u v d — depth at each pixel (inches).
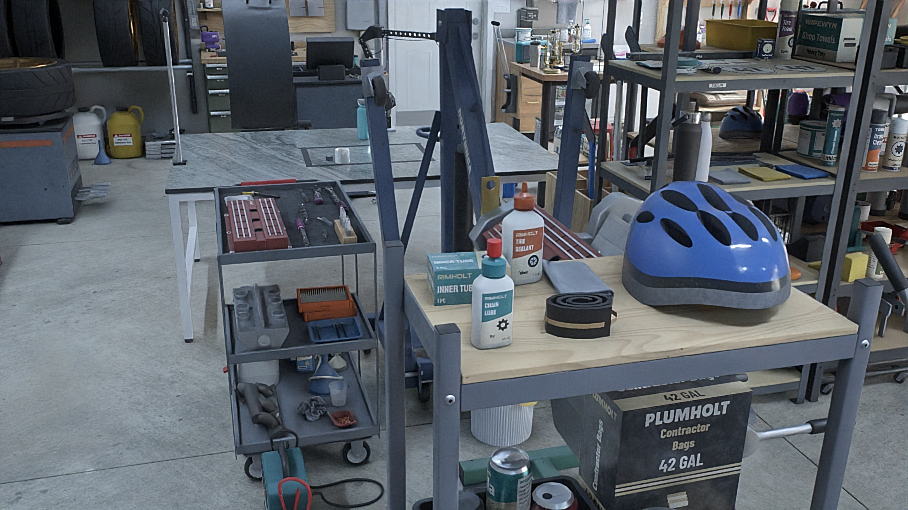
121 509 107.82
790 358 39.78
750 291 38.86
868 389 140.49
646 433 47.55
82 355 147.75
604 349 37.43
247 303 111.21
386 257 44.00
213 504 109.06
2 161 207.91
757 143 145.93
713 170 127.48
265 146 173.45
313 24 299.54
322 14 298.03
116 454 119.37
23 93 201.73
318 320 114.04
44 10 250.66
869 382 142.79
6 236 206.45
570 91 122.46
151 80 291.58
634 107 258.29
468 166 121.53
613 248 86.38
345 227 105.73
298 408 118.61
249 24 204.23
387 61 311.77
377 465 117.81
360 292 176.49
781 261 39.65
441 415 35.37
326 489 112.43
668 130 111.87
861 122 120.20
